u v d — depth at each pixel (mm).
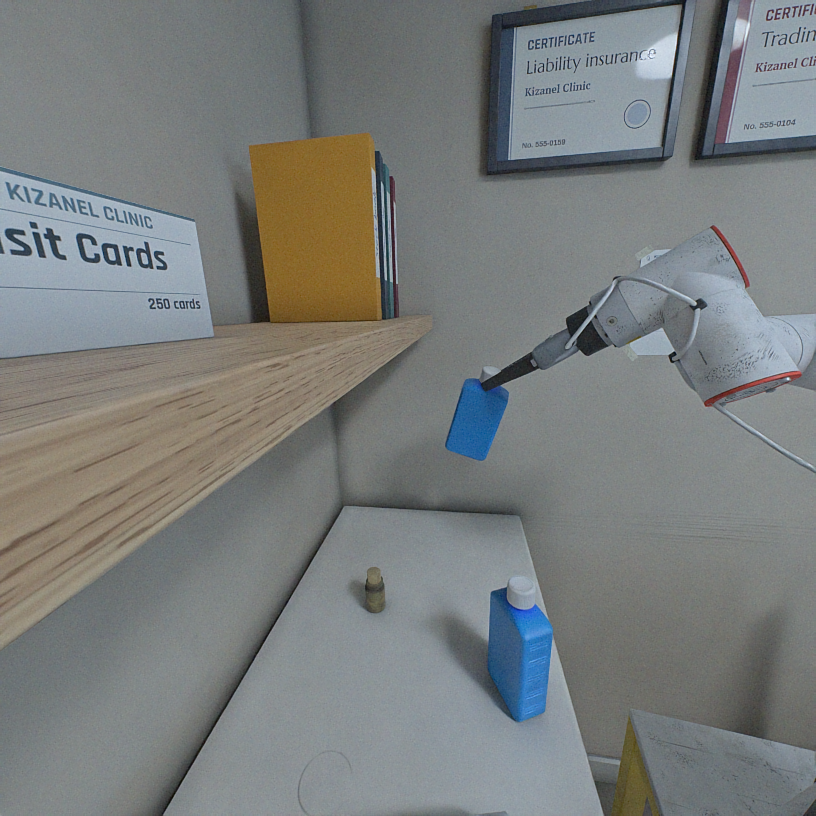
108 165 326
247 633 551
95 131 314
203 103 443
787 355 354
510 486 901
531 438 861
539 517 912
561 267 755
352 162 433
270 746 435
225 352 143
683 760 525
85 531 61
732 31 606
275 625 601
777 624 897
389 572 714
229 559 505
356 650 553
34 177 145
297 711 472
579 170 705
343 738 441
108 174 326
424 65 697
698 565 886
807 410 760
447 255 780
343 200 446
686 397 787
